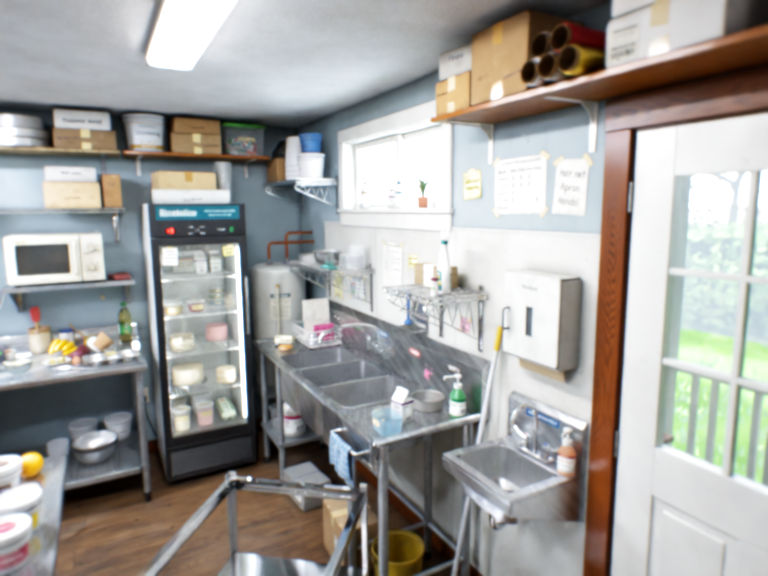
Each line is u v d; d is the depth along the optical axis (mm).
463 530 2185
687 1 1165
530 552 2128
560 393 1920
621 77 1373
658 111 1492
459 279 2410
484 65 1763
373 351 3143
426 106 2509
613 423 1710
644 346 1611
